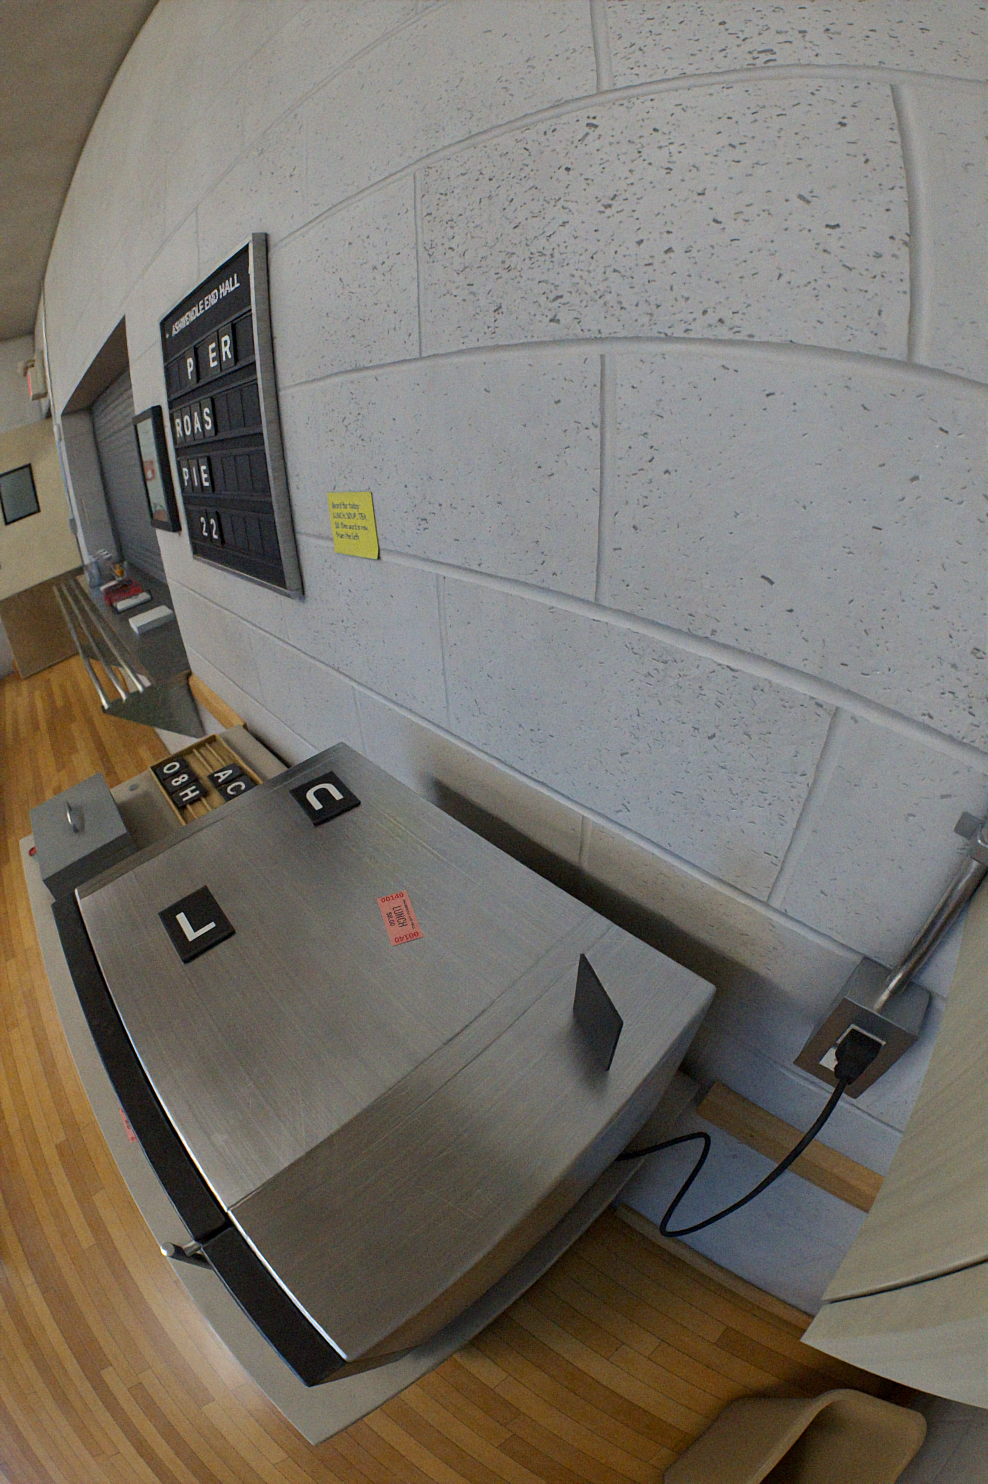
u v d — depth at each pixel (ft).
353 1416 0.848
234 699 4.209
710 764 1.370
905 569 0.842
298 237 1.471
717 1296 2.815
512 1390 2.304
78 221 3.475
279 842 1.692
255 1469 1.396
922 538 0.793
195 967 1.290
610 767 1.629
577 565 1.395
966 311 0.527
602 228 0.880
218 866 1.599
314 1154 0.922
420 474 1.640
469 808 2.291
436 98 0.855
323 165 1.213
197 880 1.547
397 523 1.825
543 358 1.161
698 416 0.992
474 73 0.751
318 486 2.071
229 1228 0.766
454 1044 1.152
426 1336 0.992
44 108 1.558
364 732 2.687
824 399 0.801
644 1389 2.227
